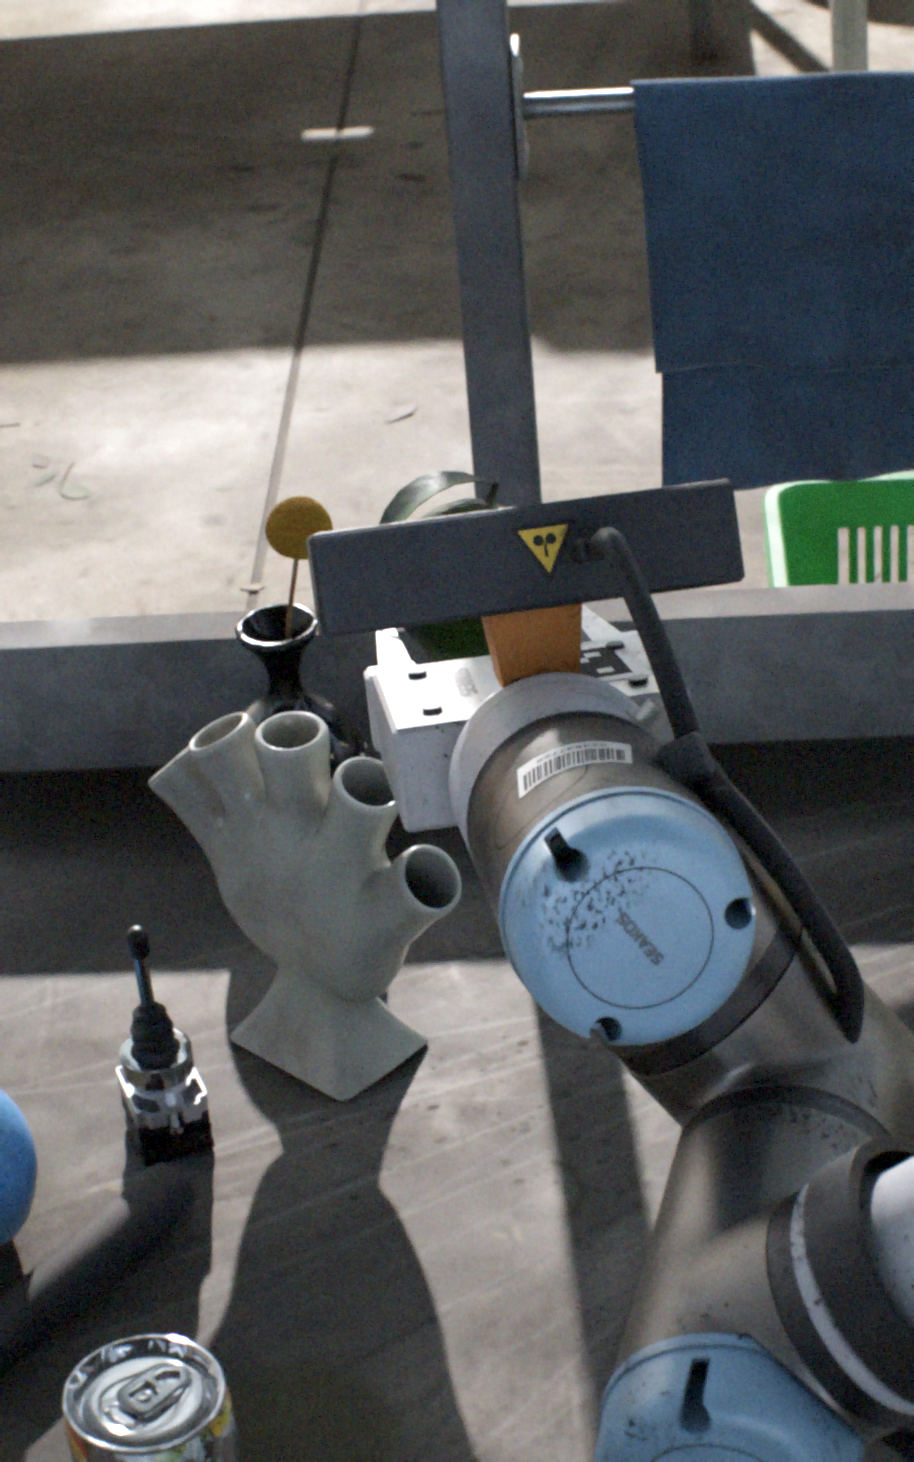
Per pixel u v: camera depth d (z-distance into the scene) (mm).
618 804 764
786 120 1319
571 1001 763
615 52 4212
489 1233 1188
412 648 1440
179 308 3602
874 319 1373
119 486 3239
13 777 1483
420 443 3268
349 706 1459
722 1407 694
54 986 1341
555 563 883
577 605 888
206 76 4251
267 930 1259
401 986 1324
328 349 3477
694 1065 792
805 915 796
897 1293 692
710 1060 790
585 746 811
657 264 1358
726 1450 698
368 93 4145
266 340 3510
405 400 3355
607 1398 725
